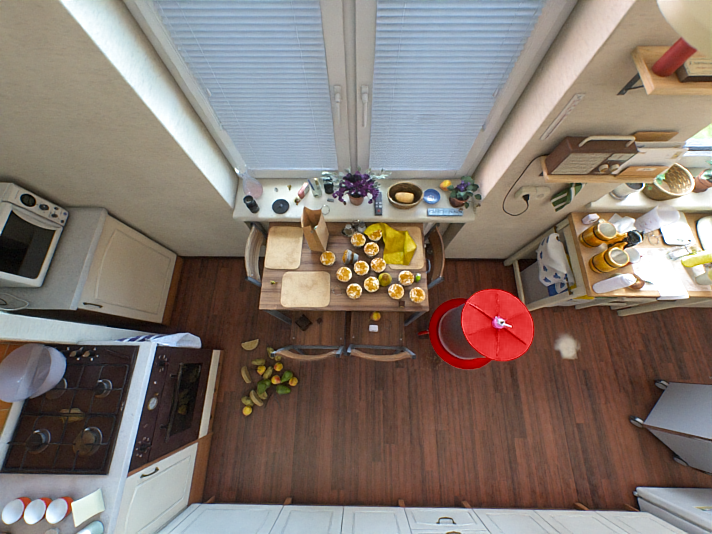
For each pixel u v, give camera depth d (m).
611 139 0.993
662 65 0.729
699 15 0.421
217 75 1.067
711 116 1.001
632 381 2.132
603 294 1.487
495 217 1.715
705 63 0.730
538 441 2.013
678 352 2.195
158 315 2.133
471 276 2.401
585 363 2.175
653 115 0.999
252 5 0.855
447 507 1.882
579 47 0.863
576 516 1.699
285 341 2.245
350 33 0.962
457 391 2.120
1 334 1.113
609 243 1.531
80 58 0.832
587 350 2.205
